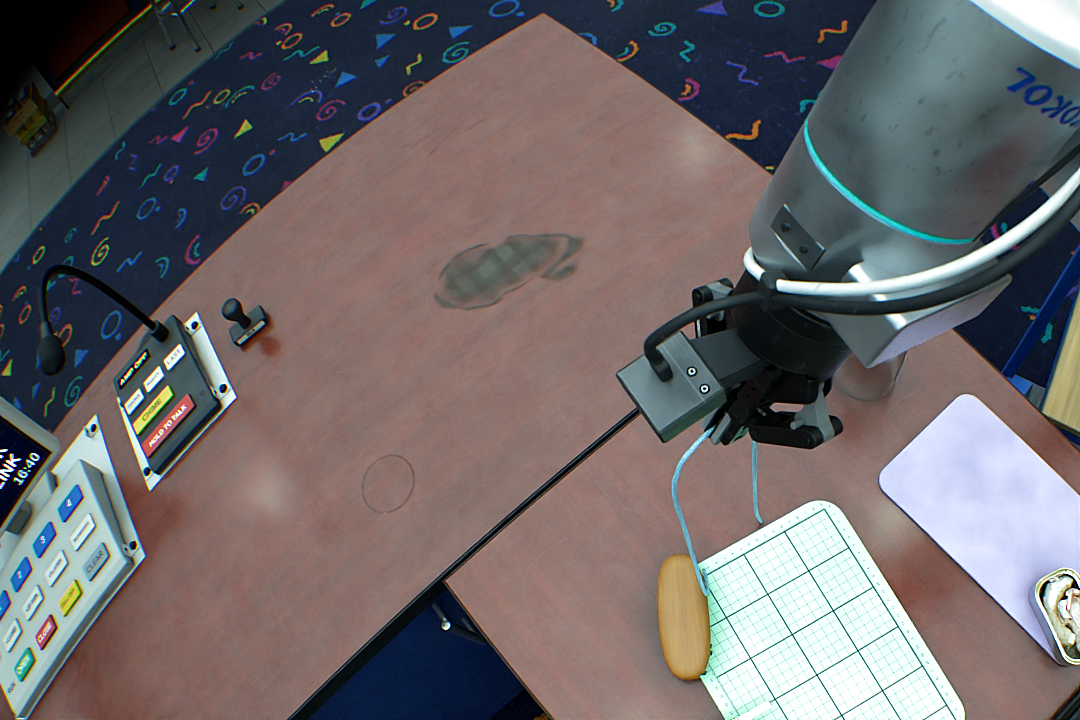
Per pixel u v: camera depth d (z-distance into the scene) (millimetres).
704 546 869
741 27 2277
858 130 291
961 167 283
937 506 880
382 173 1021
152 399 880
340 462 892
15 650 764
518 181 1009
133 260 2057
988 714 821
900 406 917
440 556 862
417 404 914
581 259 970
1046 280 2004
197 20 2501
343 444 899
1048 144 275
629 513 878
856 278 335
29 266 2095
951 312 361
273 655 824
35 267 2090
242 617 835
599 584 856
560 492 884
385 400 915
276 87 2270
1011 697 826
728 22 2285
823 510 878
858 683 827
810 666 832
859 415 913
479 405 913
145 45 2493
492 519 875
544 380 922
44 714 778
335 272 971
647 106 1048
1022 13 220
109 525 830
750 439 903
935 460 894
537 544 867
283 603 842
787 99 2174
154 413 873
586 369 926
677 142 1027
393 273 968
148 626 826
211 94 2295
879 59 267
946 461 894
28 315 2019
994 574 859
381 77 2245
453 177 1014
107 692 797
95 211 2149
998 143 270
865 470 895
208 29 2460
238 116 2236
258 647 826
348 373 926
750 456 898
